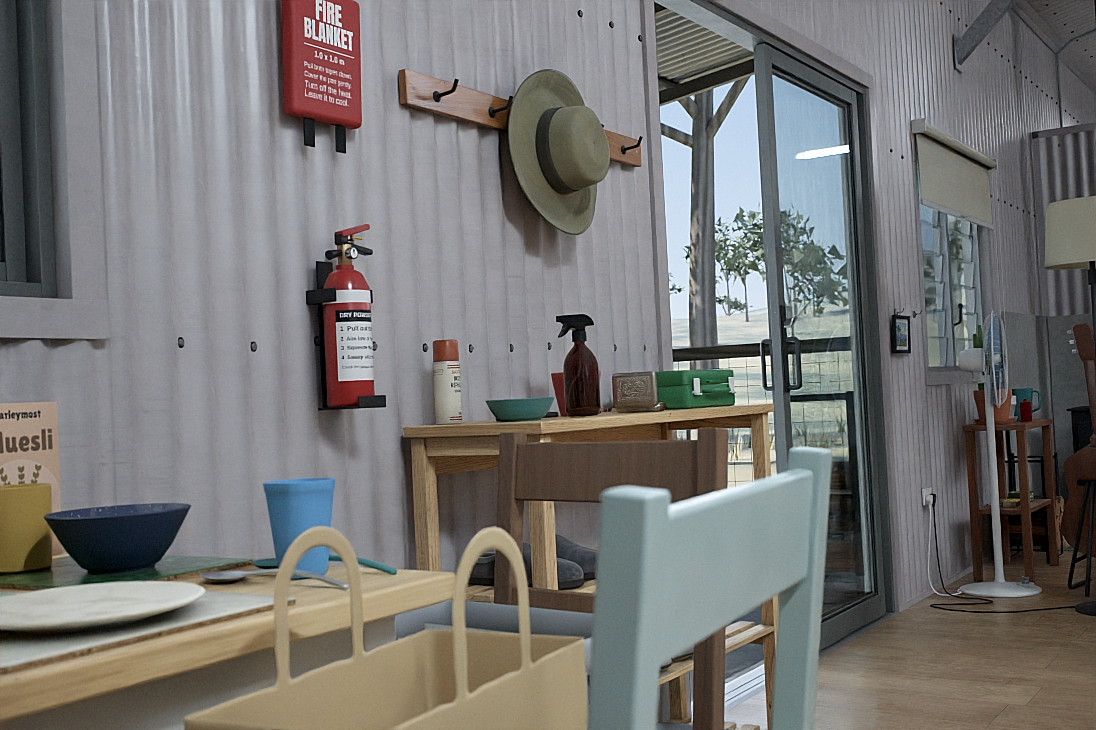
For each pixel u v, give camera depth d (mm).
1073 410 6469
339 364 2104
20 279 1755
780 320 3975
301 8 2113
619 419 2371
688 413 2618
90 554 1277
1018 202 6963
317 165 2197
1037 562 5831
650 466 1603
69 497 1738
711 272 14696
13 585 1255
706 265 14653
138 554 1290
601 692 618
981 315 6277
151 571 1300
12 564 1336
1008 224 6710
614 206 3085
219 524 1956
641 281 3198
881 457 4753
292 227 2132
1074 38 8057
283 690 896
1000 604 4813
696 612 701
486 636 1049
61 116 1757
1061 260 4529
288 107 2101
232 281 2005
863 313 4672
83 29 1784
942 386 5476
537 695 924
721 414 2755
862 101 4788
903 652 4053
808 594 930
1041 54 7754
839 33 4568
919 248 5255
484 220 2627
